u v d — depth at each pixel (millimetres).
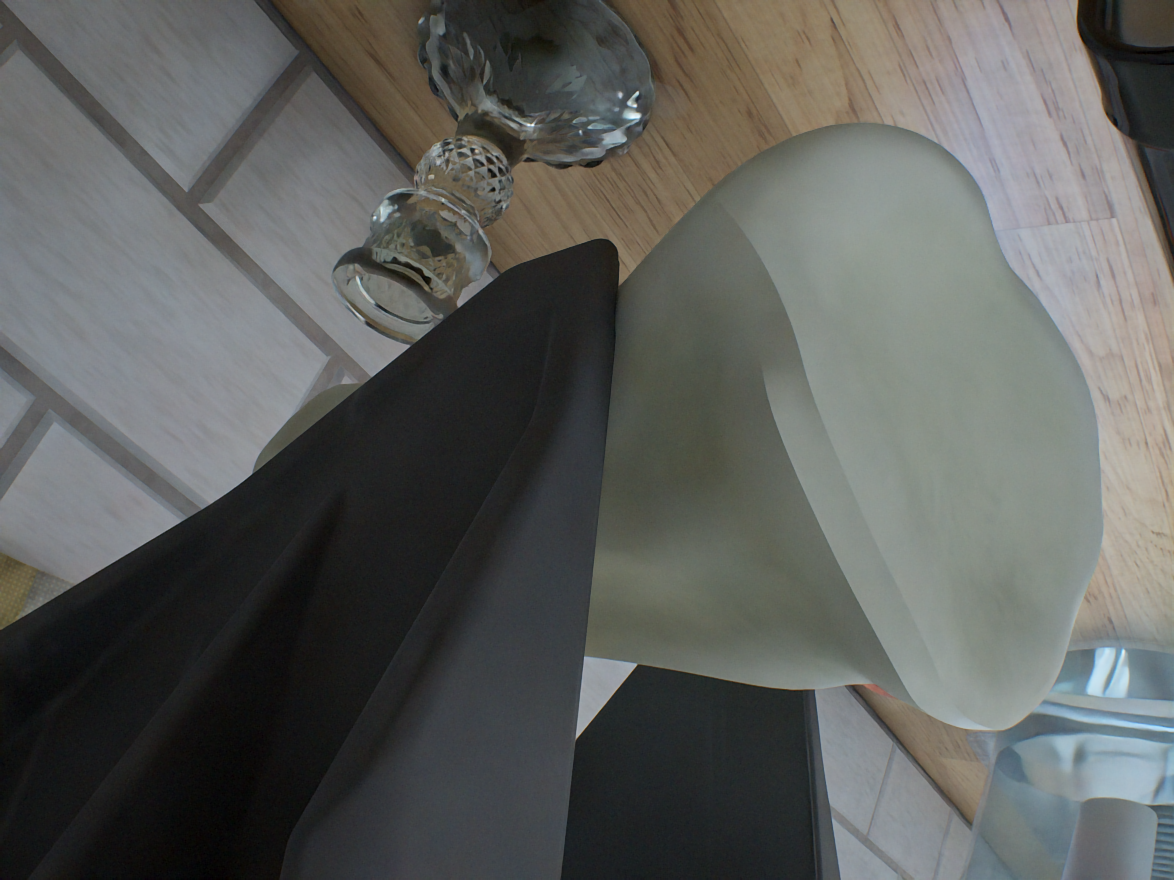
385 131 385
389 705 54
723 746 130
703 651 108
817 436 82
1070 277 312
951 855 778
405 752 52
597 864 127
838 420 83
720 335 89
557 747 66
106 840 58
